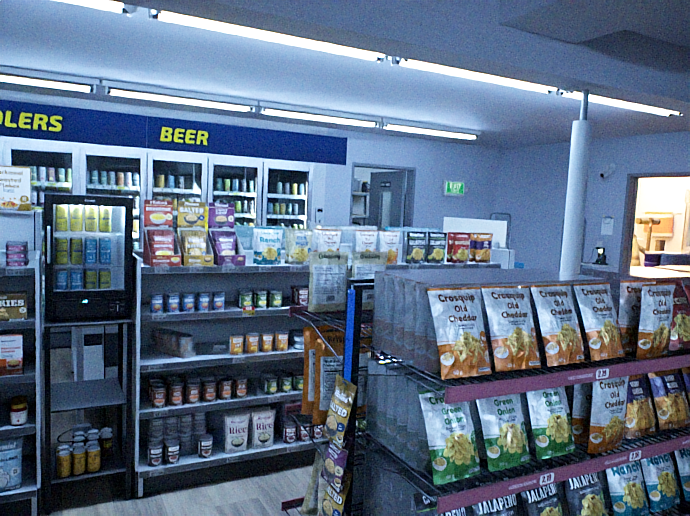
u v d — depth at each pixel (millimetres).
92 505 2819
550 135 6369
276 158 6382
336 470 1550
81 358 3709
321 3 1930
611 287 1841
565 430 1475
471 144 7624
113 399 2859
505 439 1377
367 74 3816
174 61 3713
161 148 5792
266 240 3171
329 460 1586
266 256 3173
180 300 3151
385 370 1524
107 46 3413
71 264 2739
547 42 2429
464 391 1209
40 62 3933
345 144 6768
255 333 3200
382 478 1548
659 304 1559
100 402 2810
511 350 1350
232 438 3114
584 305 1520
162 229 3104
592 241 6564
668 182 8987
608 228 6373
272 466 3256
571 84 2647
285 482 3143
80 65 3967
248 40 3136
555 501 1519
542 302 1447
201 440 3042
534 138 6693
